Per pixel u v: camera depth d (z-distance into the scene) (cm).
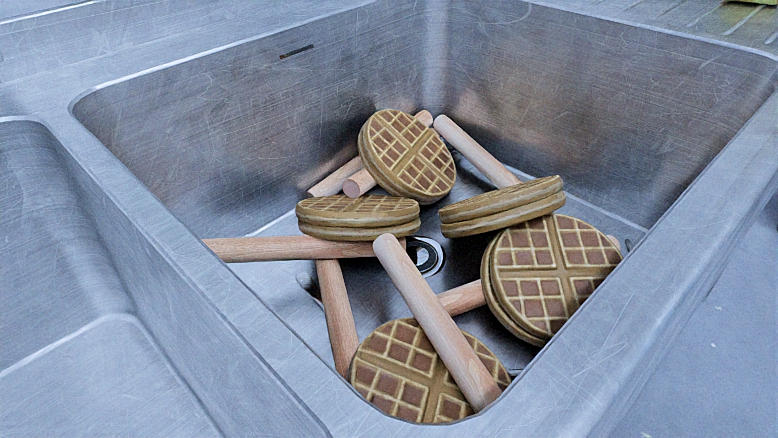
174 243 32.4
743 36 59.5
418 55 85.7
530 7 71.7
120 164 40.2
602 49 66.8
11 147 48.9
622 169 72.4
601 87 69.2
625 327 26.1
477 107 87.1
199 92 60.5
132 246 39.8
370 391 46.1
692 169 65.2
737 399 117.6
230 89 63.3
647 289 28.2
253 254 62.1
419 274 56.0
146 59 57.7
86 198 47.9
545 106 77.1
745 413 114.8
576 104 73.1
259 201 74.2
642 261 29.9
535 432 21.9
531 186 60.8
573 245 61.7
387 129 77.3
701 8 68.0
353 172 81.8
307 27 67.6
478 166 83.2
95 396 55.1
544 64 74.0
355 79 77.7
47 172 51.1
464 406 47.3
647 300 27.4
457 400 47.6
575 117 74.2
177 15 63.0
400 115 81.7
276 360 25.2
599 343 25.5
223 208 70.1
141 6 59.6
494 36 78.2
